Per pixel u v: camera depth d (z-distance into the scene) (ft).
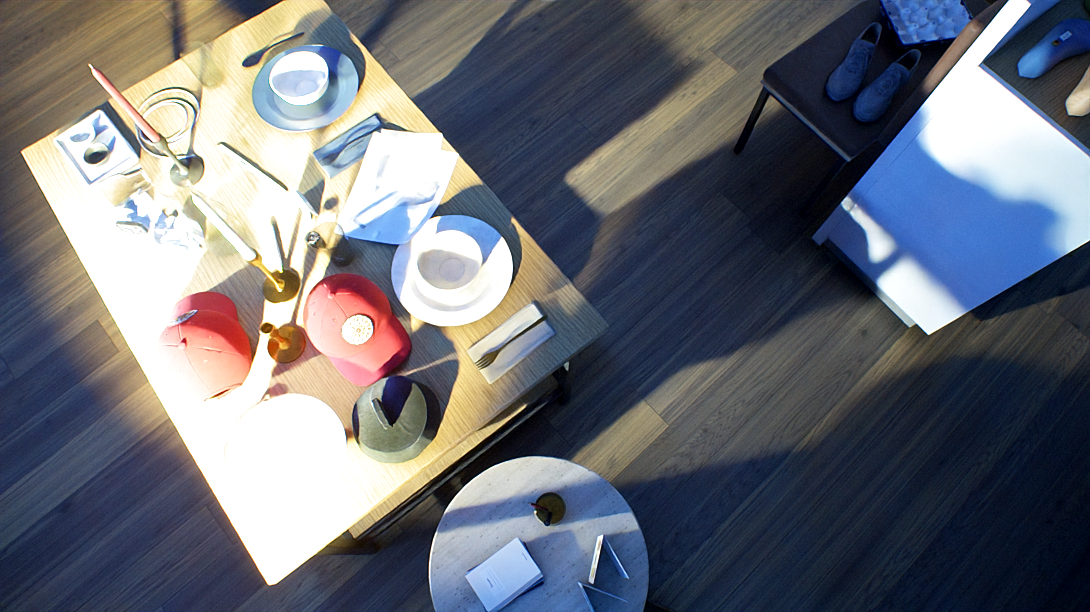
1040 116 4.584
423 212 4.899
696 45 8.623
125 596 6.328
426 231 4.833
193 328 4.210
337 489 4.246
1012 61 4.758
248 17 8.888
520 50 8.621
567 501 5.187
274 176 5.081
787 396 6.961
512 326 4.615
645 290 7.404
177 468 6.762
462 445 6.094
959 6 6.760
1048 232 5.068
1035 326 7.203
